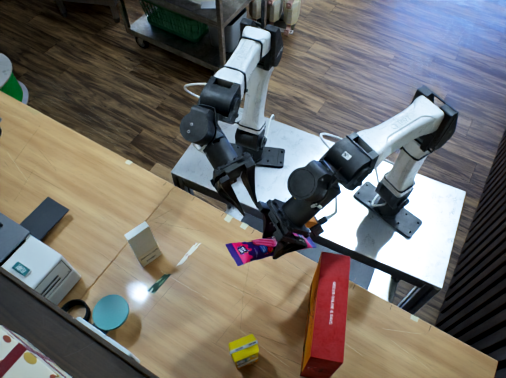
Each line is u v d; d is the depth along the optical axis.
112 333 1.014
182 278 1.091
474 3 3.171
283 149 1.349
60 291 1.021
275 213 0.804
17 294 0.708
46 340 0.669
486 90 2.677
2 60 2.424
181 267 1.107
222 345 1.004
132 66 2.736
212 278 1.093
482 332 1.241
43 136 1.334
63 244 1.136
